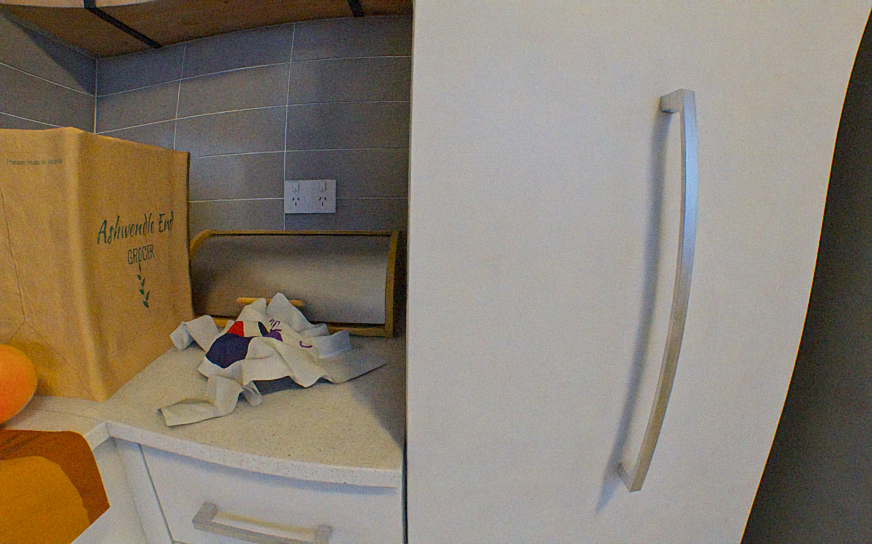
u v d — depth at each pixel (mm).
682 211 256
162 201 503
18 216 298
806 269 292
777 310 299
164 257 517
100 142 341
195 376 438
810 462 316
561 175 284
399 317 739
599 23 264
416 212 289
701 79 268
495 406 312
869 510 277
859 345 282
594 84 272
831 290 307
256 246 681
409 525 334
